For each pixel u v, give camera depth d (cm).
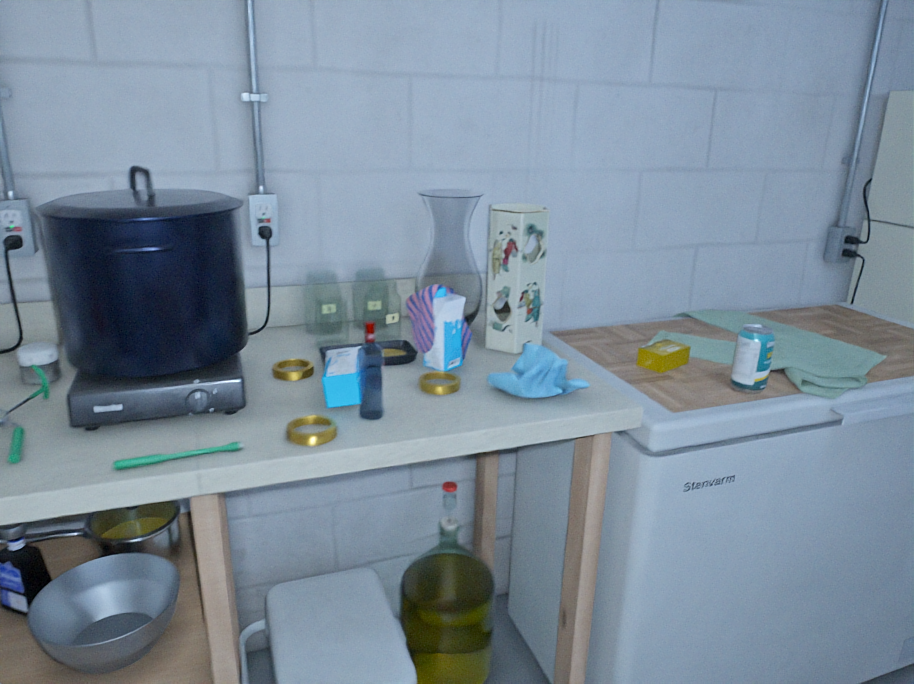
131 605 124.3
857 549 145.4
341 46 137.5
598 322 180.6
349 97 141.2
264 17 131.1
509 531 192.4
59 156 126.5
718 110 173.0
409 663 129.3
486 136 154.0
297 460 94.6
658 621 129.9
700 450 119.4
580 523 127.8
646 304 184.2
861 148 193.5
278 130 138.4
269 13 131.2
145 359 99.0
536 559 163.8
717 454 121.1
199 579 133.8
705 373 136.8
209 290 101.7
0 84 119.8
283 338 142.3
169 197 101.4
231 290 106.1
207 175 136.4
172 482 89.3
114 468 89.0
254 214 137.2
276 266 146.9
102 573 123.7
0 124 119.3
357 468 98.2
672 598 129.2
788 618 144.4
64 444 95.9
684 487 120.8
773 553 135.6
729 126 175.6
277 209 143.2
